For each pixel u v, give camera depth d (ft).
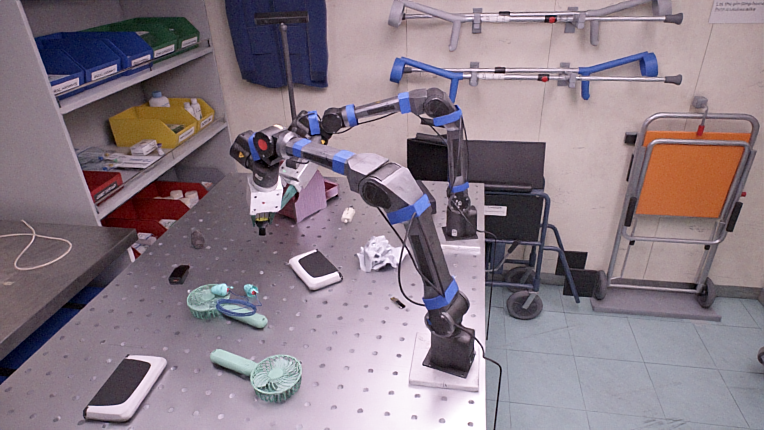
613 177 7.561
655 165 6.967
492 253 7.351
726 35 6.396
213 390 3.249
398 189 2.871
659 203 7.258
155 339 3.688
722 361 7.022
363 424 2.987
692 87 6.763
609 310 7.967
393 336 3.644
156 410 3.121
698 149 6.753
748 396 6.484
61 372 3.426
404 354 3.482
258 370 3.292
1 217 5.505
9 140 4.972
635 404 6.425
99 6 6.959
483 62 7.050
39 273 4.387
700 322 7.734
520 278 8.321
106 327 3.821
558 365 7.045
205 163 8.460
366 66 7.349
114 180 5.723
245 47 7.200
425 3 6.796
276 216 5.302
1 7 4.292
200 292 3.982
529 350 7.316
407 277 4.276
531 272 8.199
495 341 7.500
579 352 7.253
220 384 3.292
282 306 3.982
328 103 7.727
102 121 7.133
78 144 6.719
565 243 8.246
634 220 7.846
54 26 6.235
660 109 6.970
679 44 6.534
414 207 2.831
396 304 3.937
